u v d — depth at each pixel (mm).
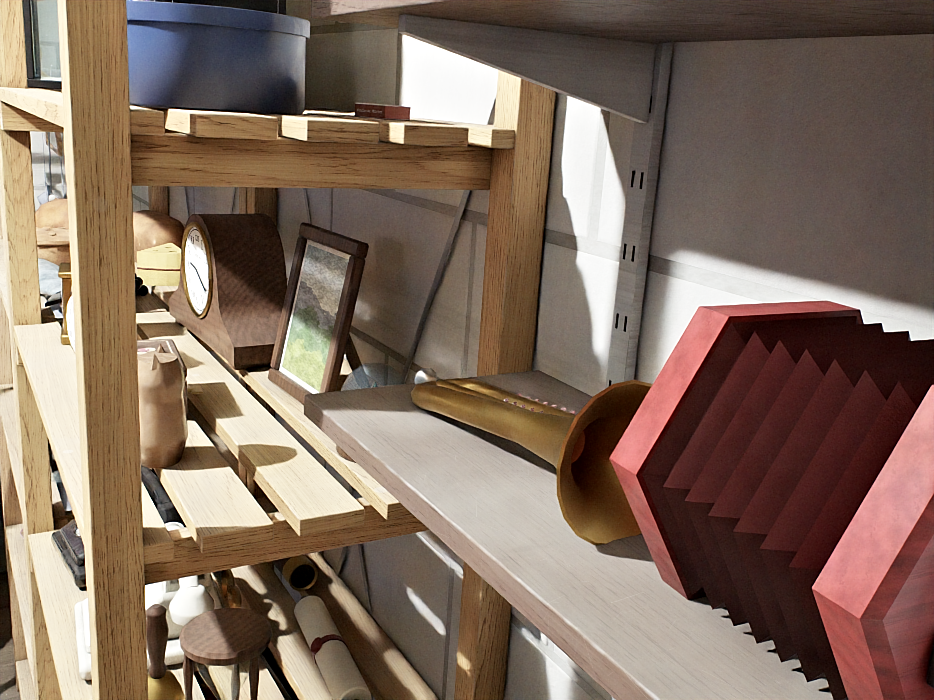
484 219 1055
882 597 348
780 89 674
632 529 591
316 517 900
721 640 477
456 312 1127
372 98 1293
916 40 579
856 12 472
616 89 753
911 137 587
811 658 432
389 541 1358
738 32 620
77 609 1342
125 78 711
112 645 827
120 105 714
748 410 444
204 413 1196
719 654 464
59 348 1399
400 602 1340
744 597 454
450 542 595
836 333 481
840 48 627
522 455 712
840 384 413
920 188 584
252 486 1805
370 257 1339
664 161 786
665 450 474
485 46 684
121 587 817
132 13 809
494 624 1052
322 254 1221
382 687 1256
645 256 806
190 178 798
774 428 429
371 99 1297
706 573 486
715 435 458
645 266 809
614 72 747
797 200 668
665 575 525
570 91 731
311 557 1595
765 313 485
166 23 808
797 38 657
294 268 1270
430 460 690
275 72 859
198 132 750
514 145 901
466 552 577
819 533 385
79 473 962
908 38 583
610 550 567
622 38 734
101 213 728
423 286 1199
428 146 903
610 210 854
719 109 727
